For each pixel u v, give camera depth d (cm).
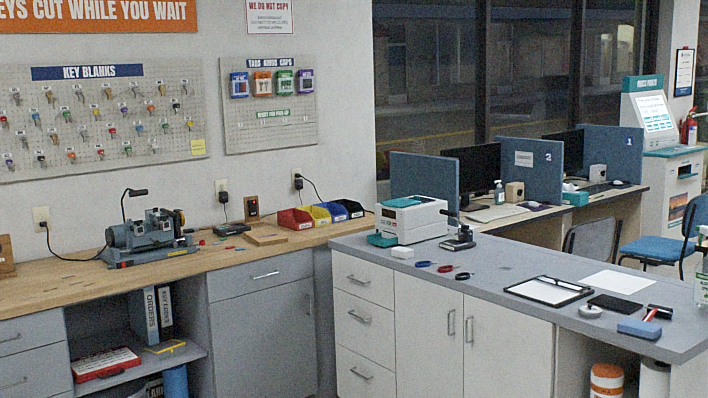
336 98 396.4
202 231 345.2
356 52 400.7
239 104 355.7
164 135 332.8
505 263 275.9
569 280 252.9
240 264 302.3
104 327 328.8
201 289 297.0
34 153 297.1
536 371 232.7
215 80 347.4
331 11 385.6
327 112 393.9
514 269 267.9
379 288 296.0
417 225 307.5
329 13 384.9
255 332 312.4
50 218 307.0
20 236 300.2
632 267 515.6
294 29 372.2
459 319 259.0
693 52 648.3
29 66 291.0
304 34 376.6
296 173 384.6
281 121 373.4
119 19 311.9
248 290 306.8
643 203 545.0
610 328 208.3
